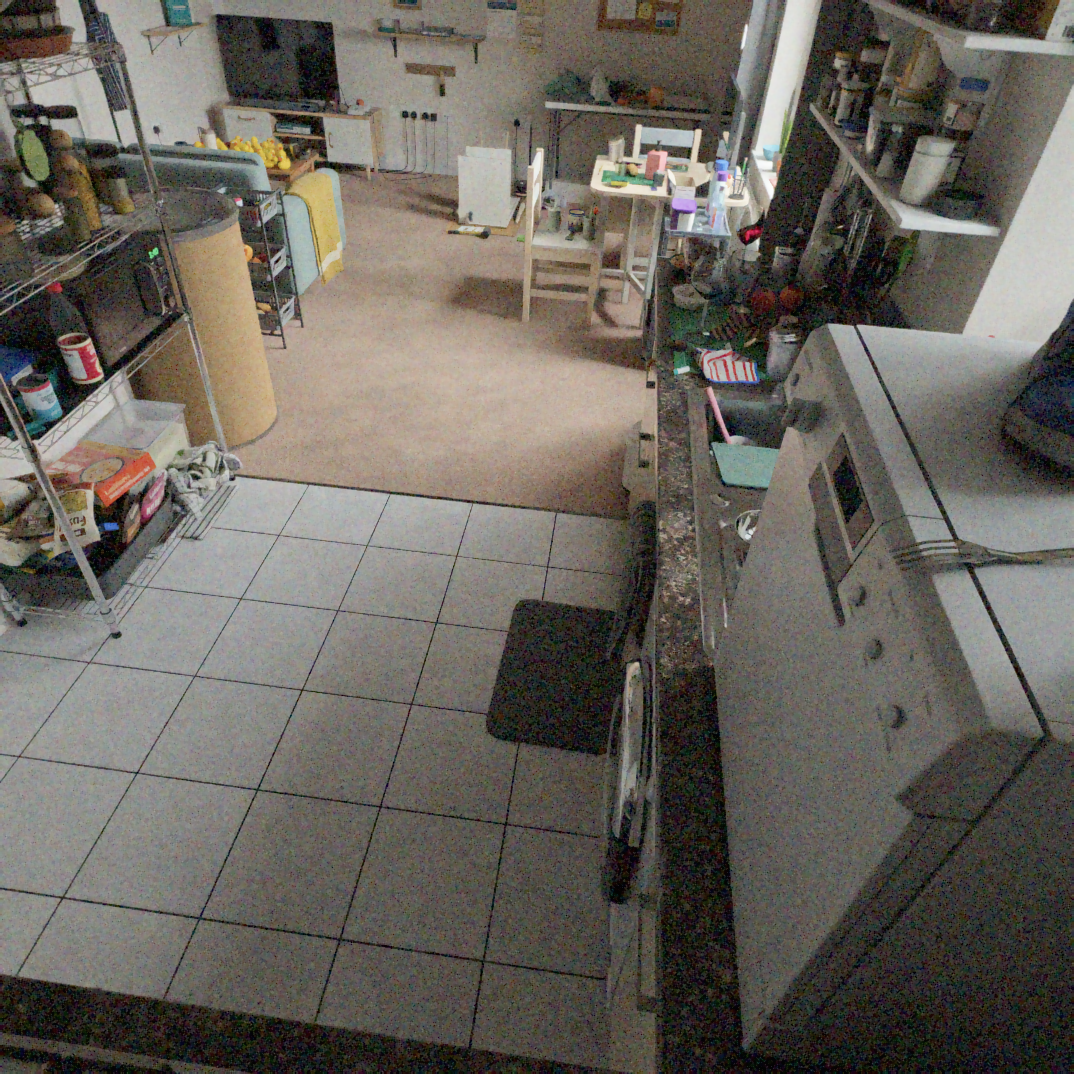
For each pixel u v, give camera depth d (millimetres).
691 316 2256
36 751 2065
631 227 4246
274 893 1805
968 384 738
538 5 5584
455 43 5835
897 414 692
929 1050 735
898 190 1672
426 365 3845
